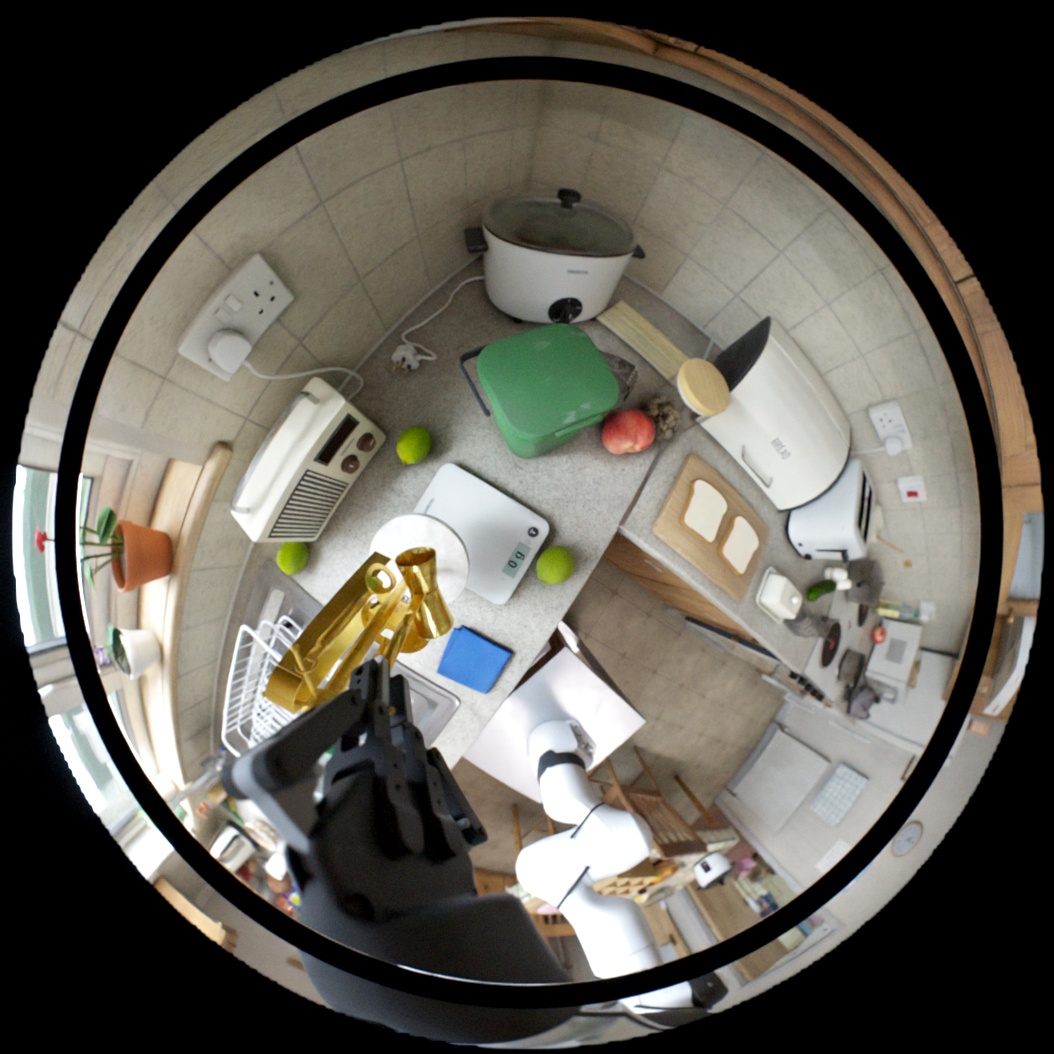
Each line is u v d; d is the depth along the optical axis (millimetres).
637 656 1418
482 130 140
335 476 343
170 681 189
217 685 343
